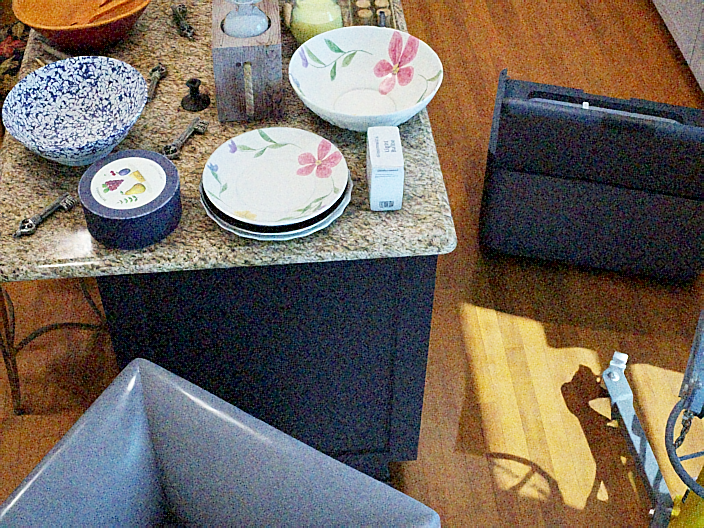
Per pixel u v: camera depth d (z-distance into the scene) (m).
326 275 2.107
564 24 4.164
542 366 2.982
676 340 3.052
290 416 2.456
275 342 2.250
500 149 2.832
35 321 3.057
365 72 2.332
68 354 2.976
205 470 1.954
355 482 1.881
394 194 2.049
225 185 2.076
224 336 2.218
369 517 1.855
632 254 3.105
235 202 2.045
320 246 2.020
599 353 3.016
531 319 3.100
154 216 1.956
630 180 2.876
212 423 1.969
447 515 2.650
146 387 2.032
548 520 2.641
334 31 2.299
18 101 2.158
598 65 3.977
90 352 2.984
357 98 2.304
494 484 2.715
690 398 1.939
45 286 3.152
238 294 2.126
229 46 2.120
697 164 2.655
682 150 2.583
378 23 2.376
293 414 2.451
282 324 2.208
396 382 2.386
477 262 3.252
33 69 2.395
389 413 2.481
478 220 3.377
